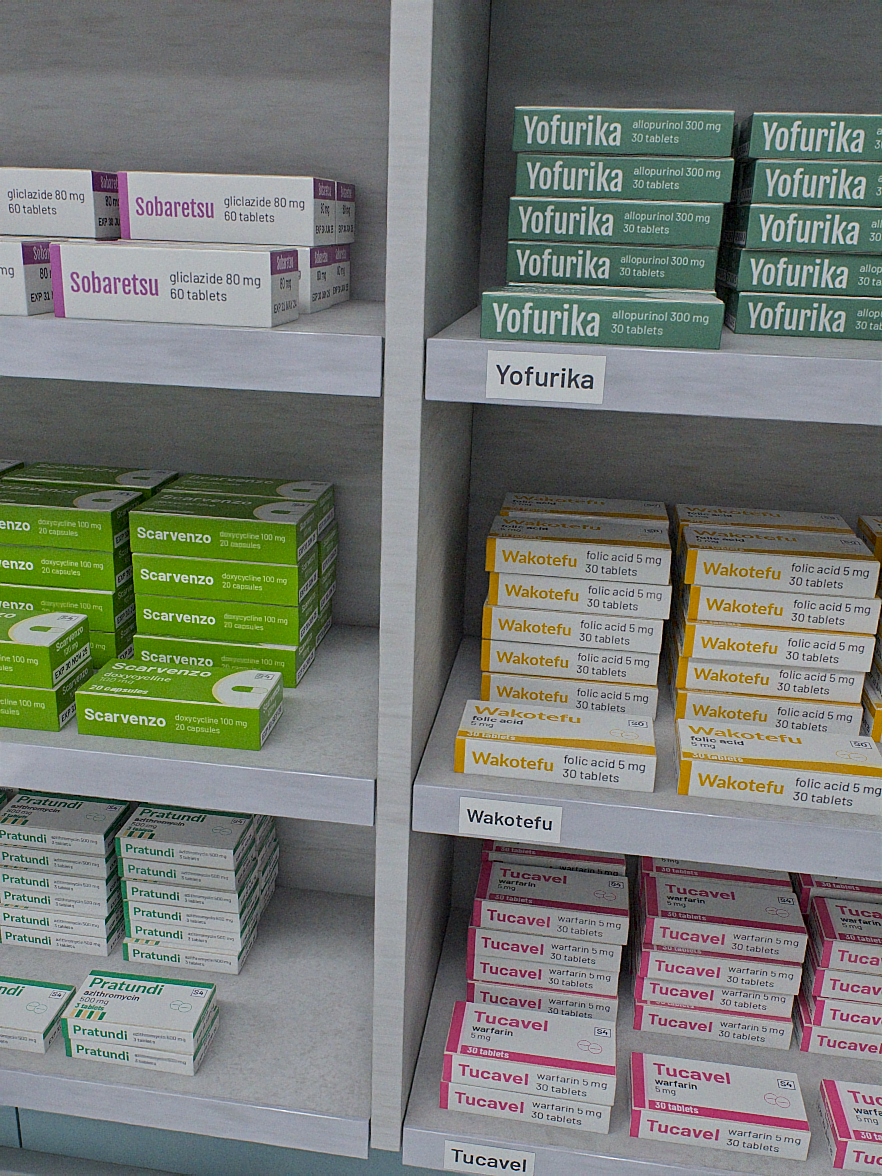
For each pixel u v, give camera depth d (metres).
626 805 0.542
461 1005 0.667
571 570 0.613
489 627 0.634
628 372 0.474
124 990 0.684
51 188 0.586
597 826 0.547
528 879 0.722
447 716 0.634
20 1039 0.673
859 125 0.523
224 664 0.665
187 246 0.518
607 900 0.703
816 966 0.681
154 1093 0.646
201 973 0.749
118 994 0.680
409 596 0.522
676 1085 0.638
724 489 0.702
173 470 0.754
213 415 0.737
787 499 0.698
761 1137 0.614
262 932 0.794
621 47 0.630
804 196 0.537
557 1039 0.642
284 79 0.663
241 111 0.672
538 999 0.715
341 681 0.676
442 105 0.483
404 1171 0.942
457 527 0.677
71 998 0.705
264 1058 0.676
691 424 0.692
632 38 0.628
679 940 0.690
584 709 0.641
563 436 0.707
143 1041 0.658
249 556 0.643
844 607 0.602
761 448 0.691
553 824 0.550
